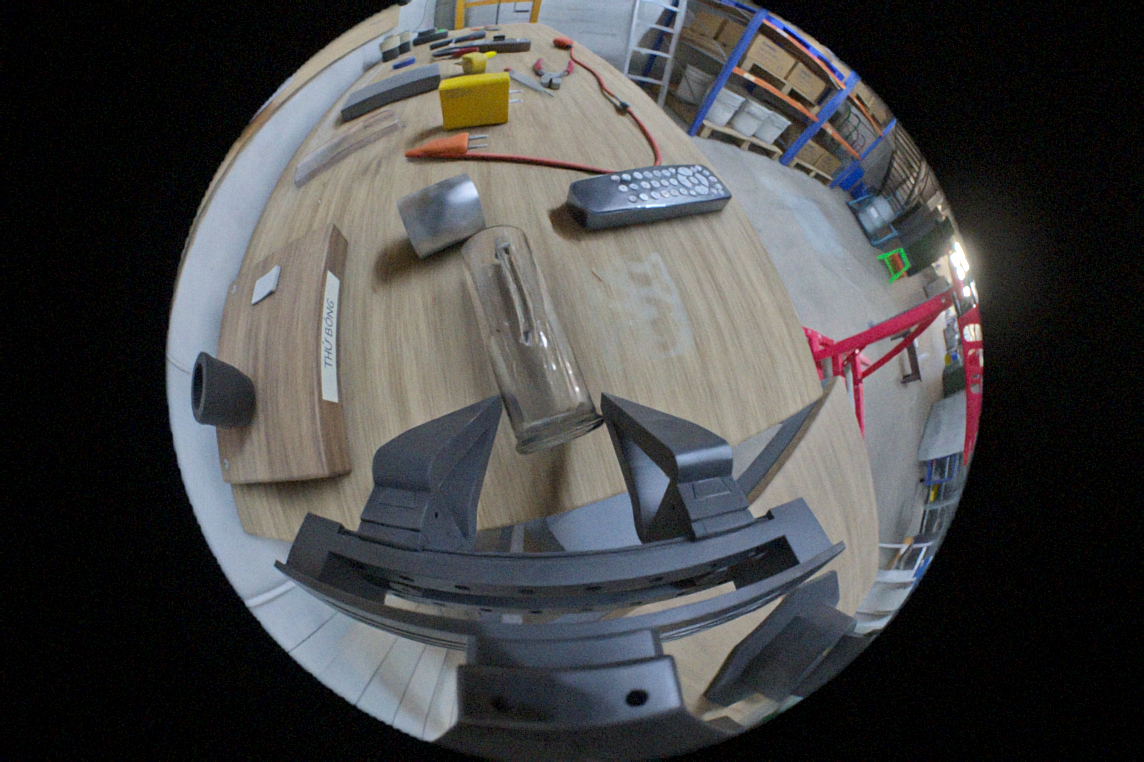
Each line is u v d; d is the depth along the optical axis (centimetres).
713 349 19.4
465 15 66.8
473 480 10.1
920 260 196.7
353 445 13.7
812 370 21.1
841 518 18.7
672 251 21.0
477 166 20.3
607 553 5.8
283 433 10.3
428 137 20.8
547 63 30.1
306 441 10.6
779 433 24.1
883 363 95.0
